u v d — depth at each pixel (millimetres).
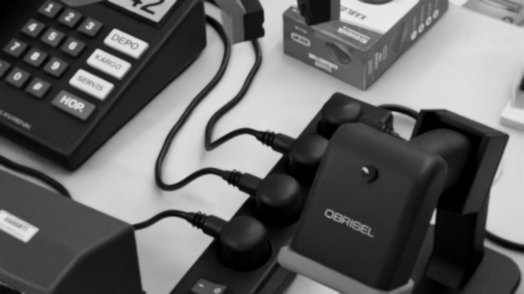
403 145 778
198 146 1119
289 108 1147
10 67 1143
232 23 589
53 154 1093
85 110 1101
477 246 974
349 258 777
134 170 1101
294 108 1147
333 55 1156
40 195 953
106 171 1101
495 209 1060
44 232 905
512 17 1640
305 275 788
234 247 958
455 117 896
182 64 1172
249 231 964
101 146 1122
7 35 1166
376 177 771
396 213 765
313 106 1148
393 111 1127
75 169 1104
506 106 1129
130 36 1138
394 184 766
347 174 778
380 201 770
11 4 1186
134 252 953
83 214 938
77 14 1161
